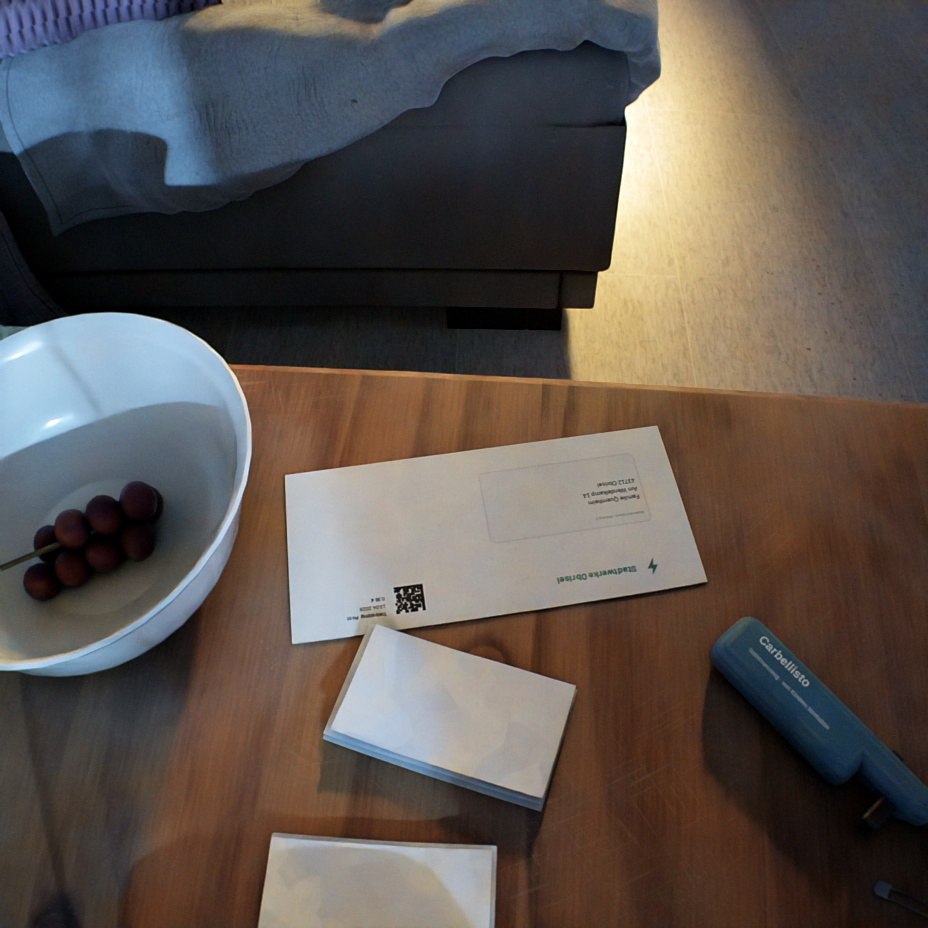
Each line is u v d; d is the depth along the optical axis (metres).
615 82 0.809
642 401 0.502
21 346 0.438
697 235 1.251
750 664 0.388
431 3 0.770
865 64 1.564
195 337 0.429
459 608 0.428
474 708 0.394
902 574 0.433
